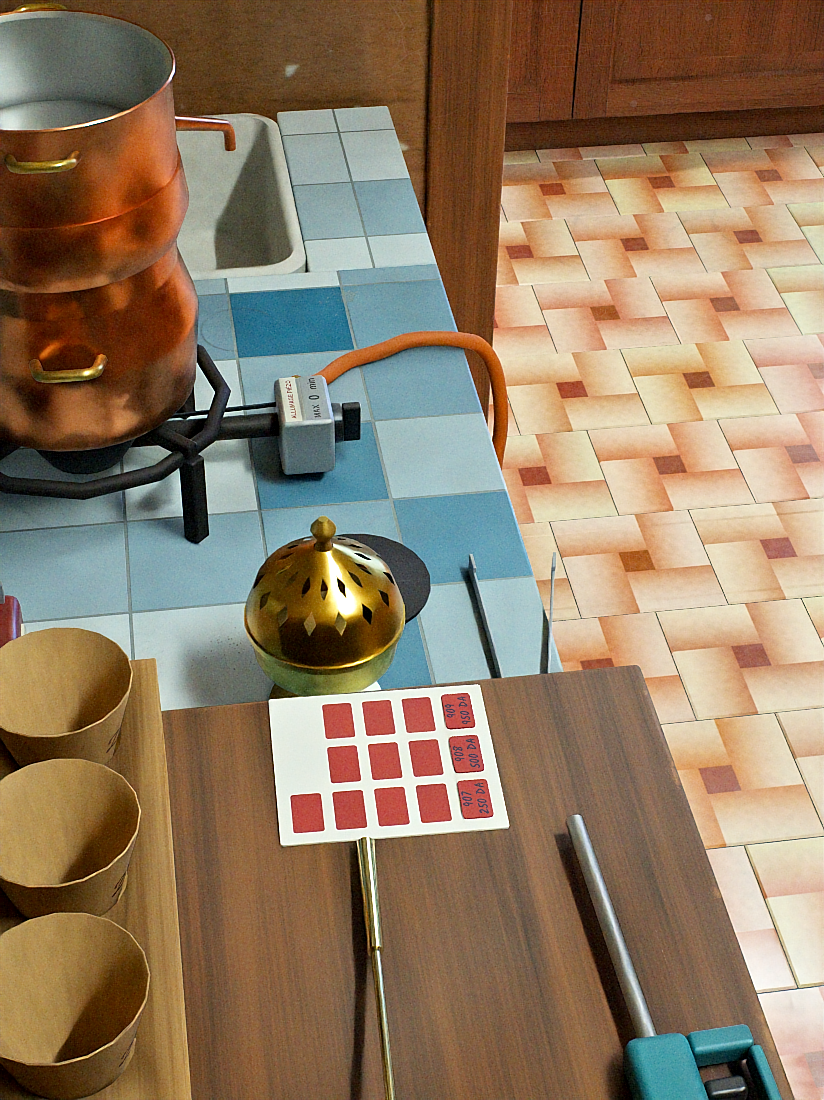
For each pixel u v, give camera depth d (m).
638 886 0.909
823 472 2.625
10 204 1.136
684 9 3.146
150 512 1.359
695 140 3.377
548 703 1.005
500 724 0.992
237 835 0.930
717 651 2.338
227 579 1.303
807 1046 1.890
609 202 3.199
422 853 0.923
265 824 0.936
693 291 2.984
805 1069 1.869
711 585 2.434
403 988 0.861
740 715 2.255
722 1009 0.855
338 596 1.110
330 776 0.960
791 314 2.942
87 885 0.754
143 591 1.292
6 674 0.857
